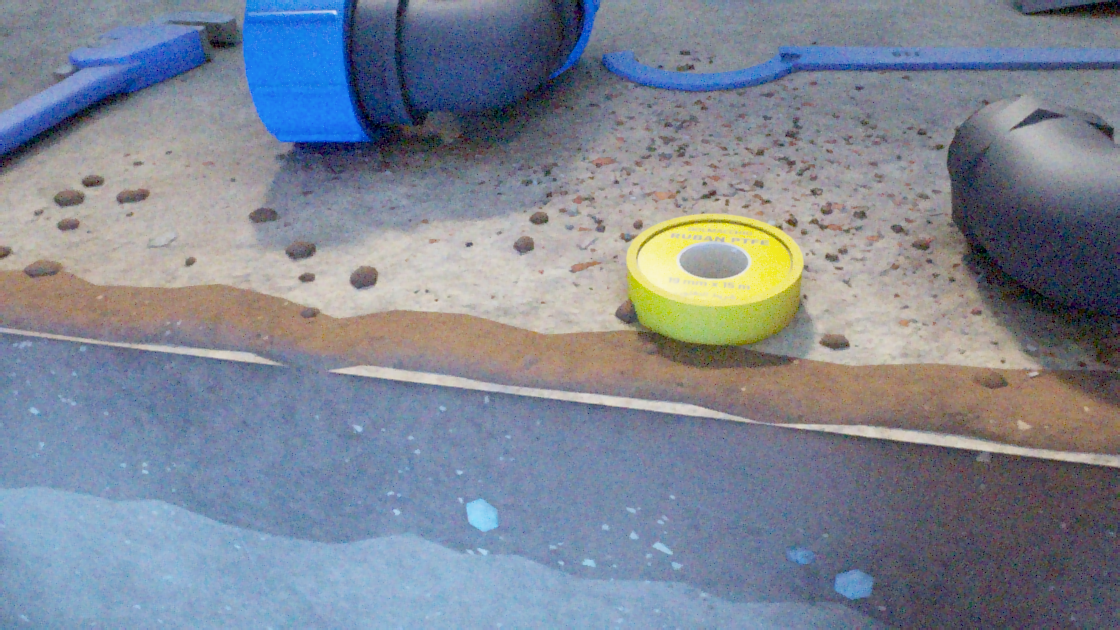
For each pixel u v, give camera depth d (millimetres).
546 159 618
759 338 447
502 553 484
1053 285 425
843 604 445
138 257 547
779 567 442
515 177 600
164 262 541
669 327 449
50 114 688
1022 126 452
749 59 739
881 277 485
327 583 538
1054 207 413
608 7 862
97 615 618
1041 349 431
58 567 602
